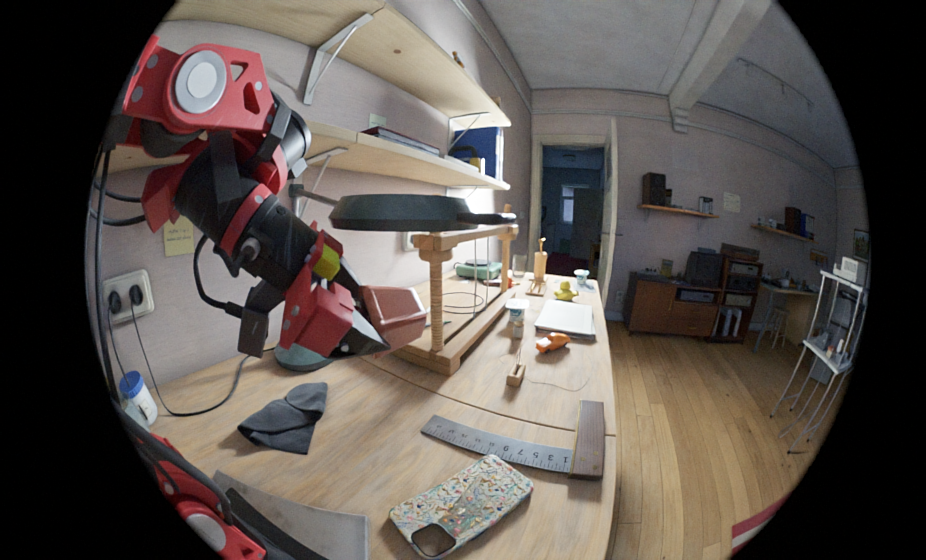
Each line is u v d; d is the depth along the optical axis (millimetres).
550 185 7513
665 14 718
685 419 916
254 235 101
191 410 131
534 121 2602
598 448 223
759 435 416
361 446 232
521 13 1202
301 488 135
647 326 2007
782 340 1142
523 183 2466
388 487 179
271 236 117
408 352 448
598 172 6802
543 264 1070
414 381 393
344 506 135
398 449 241
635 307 2047
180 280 212
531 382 401
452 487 184
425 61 557
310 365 364
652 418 1030
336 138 323
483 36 1212
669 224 2149
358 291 226
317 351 104
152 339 122
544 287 980
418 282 995
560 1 989
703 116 1682
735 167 1606
